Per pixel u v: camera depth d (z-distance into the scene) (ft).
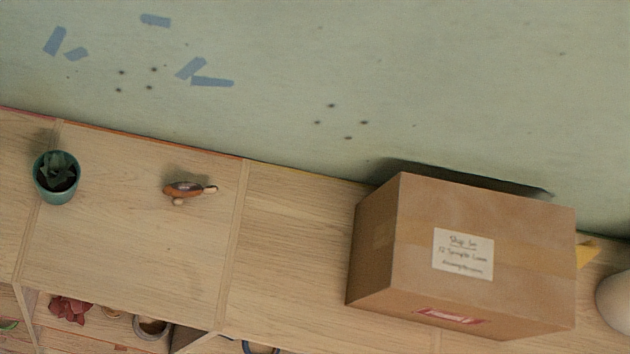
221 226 3.276
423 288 2.686
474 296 2.671
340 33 2.298
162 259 3.228
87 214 3.311
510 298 2.665
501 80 2.324
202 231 3.270
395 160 3.044
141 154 3.411
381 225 2.920
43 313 4.497
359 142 2.970
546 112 2.432
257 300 3.153
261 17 2.321
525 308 2.651
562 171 2.783
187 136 3.334
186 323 3.125
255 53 2.530
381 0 2.099
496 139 2.679
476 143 2.743
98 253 3.244
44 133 3.461
